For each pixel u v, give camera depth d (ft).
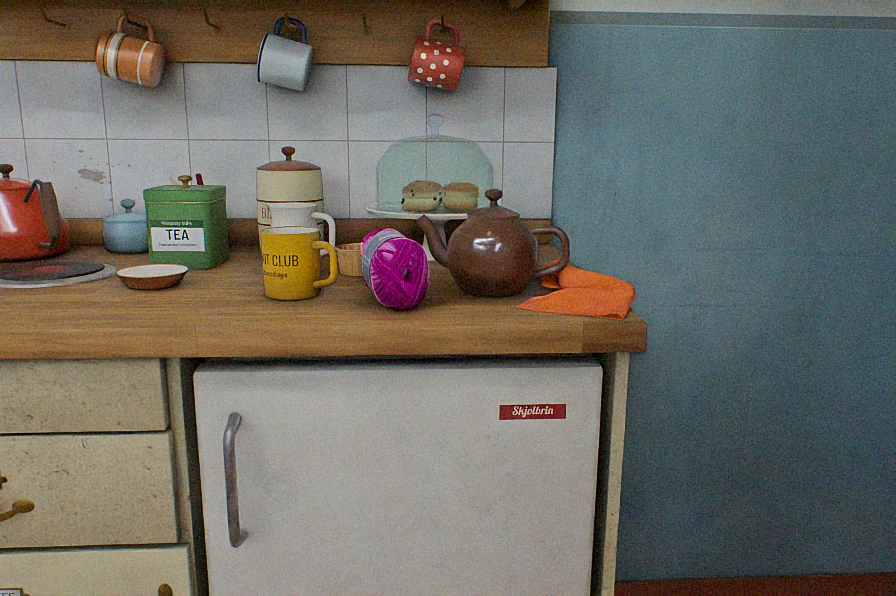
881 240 5.099
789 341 5.224
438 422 3.066
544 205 4.855
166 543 3.142
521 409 3.076
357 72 4.588
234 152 4.648
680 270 5.052
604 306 3.126
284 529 3.130
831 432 5.409
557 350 2.966
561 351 2.969
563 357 3.160
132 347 2.849
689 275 5.064
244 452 3.039
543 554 3.239
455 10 4.516
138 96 4.535
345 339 2.898
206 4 4.415
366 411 3.034
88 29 4.403
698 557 5.574
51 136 4.554
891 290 5.188
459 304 3.239
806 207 5.010
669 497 5.442
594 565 3.474
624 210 4.931
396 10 4.493
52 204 3.982
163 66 4.416
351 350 2.910
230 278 3.735
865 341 5.263
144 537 3.078
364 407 3.029
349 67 4.578
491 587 3.259
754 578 5.619
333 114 4.636
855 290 5.170
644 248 5.000
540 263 4.212
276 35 4.324
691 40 4.710
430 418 3.060
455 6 4.511
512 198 4.830
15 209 4.084
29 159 4.576
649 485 5.409
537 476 3.152
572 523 3.214
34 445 2.956
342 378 2.995
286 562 3.165
